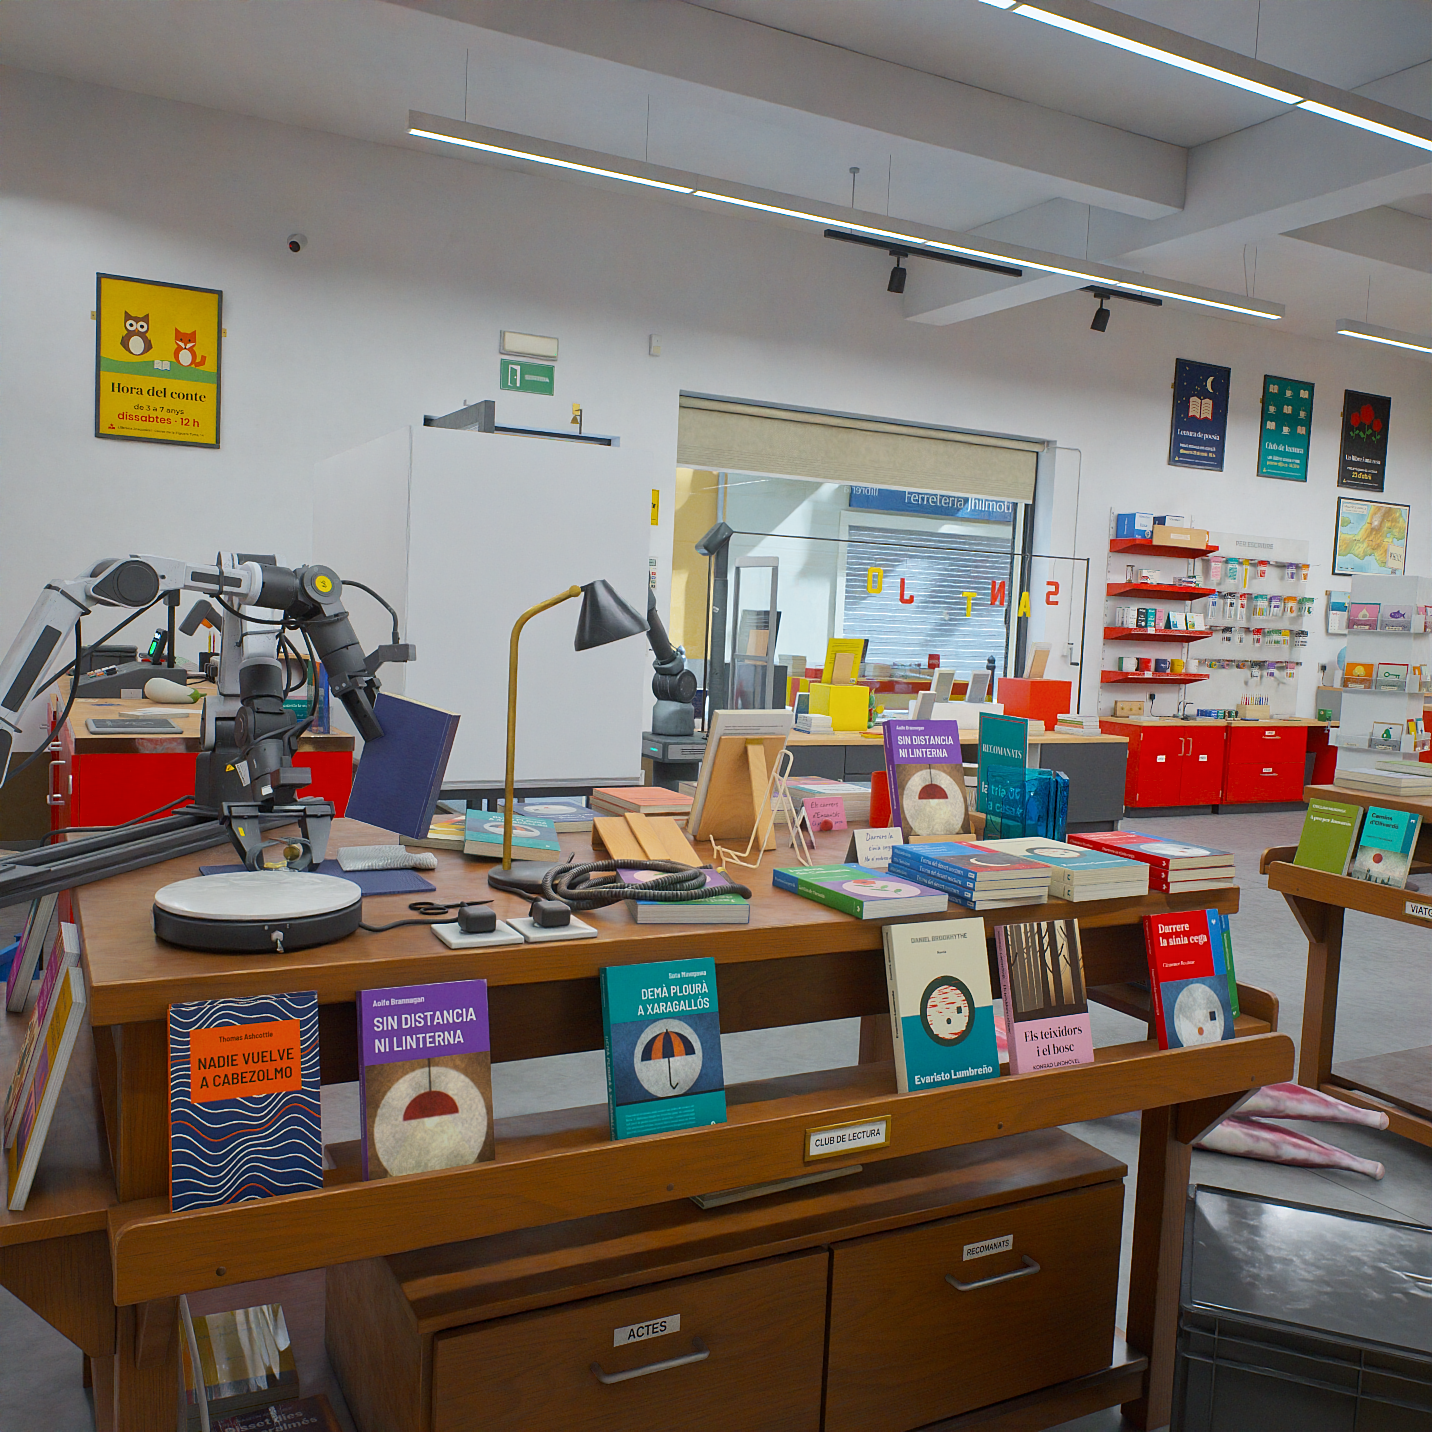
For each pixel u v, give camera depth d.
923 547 7.731
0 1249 1.278
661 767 4.743
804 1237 1.737
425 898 1.670
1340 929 3.396
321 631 1.769
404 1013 1.369
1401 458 10.331
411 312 6.605
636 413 7.230
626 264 7.125
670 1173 1.423
